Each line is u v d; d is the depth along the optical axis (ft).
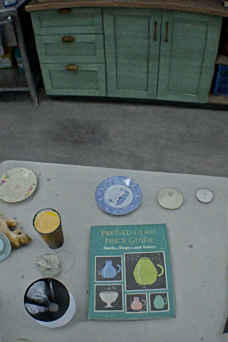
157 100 7.705
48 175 3.306
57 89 7.557
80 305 2.386
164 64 6.588
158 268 2.493
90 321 2.292
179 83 6.959
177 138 6.984
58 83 7.433
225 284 2.432
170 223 2.870
